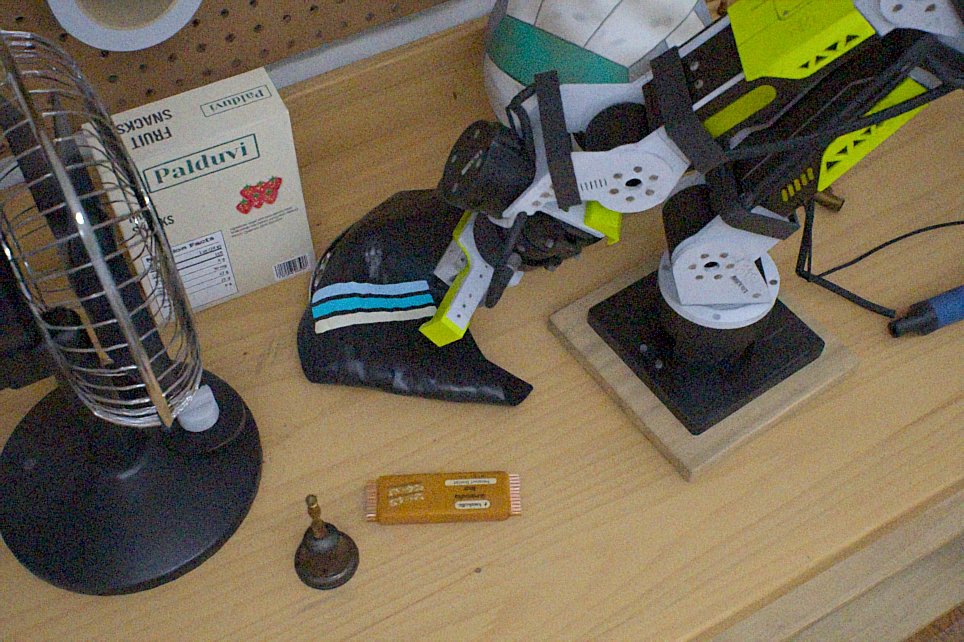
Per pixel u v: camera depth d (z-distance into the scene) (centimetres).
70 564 82.4
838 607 126.0
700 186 82.9
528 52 92.7
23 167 68.7
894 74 67.3
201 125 85.9
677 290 86.4
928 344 96.5
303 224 96.9
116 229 103.2
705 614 81.8
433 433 91.3
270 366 95.4
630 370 92.6
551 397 93.4
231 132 85.8
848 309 98.8
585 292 100.1
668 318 88.3
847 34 65.1
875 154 110.5
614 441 90.8
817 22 65.3
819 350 92.2
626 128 73.9
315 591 83.1
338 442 90.8
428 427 91.7
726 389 89.6
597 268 101.8
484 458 89.9
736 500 87.5
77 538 83.1
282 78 103.6
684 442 88.4
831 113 71.7
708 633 82.5
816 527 86.0
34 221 97.8
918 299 99.5
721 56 70.8
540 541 85.4
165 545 83.2
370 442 90.8
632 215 105.7
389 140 112.0
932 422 91.7
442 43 107.3
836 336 97.0
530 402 93.1
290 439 91.0
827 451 90.1
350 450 90.4
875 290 100.1
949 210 106.0
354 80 105.0
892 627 162.6
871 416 92.1
